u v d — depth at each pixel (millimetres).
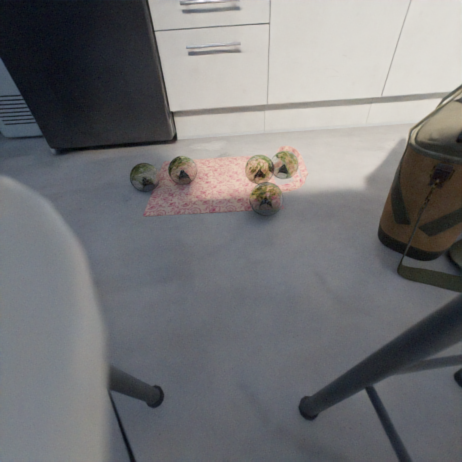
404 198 549
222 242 707
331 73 1061
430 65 1065
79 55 943
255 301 564
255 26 948
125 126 1113
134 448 387
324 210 789
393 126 1259
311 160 1034
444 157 462
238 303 562
